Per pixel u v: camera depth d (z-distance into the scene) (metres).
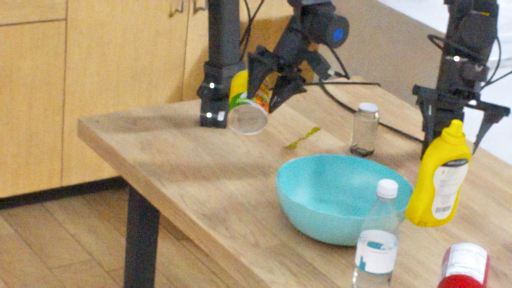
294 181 2.139
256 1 4.077
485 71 1.879
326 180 2.178
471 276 1.839
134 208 2.368
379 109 2.636
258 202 2.146
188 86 4.056
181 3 3.851
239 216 2.088
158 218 2.391
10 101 3.659
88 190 4.099
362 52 3.765
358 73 3.801
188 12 3.929
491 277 2.005
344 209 2.140
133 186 2.232
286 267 1.946
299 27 2.145
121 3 3.752
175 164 2.246
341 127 2.515
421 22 3.521
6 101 3.651
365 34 3.738
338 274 1.947
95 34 3.742
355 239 1.990
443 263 1.902
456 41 1.965
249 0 4.057
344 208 2.144
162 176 2.192
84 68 3.771
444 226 2.155
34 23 3.595
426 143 2.395
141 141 2.320
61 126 3.812
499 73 3.635
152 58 3.915
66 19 3.661
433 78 3.524
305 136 2.440
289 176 2.128
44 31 3.627
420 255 2.043
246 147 2.359
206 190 2.163
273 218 2.097
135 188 2.227
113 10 3.745
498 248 2.104
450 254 1.902
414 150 2.453
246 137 2.403
